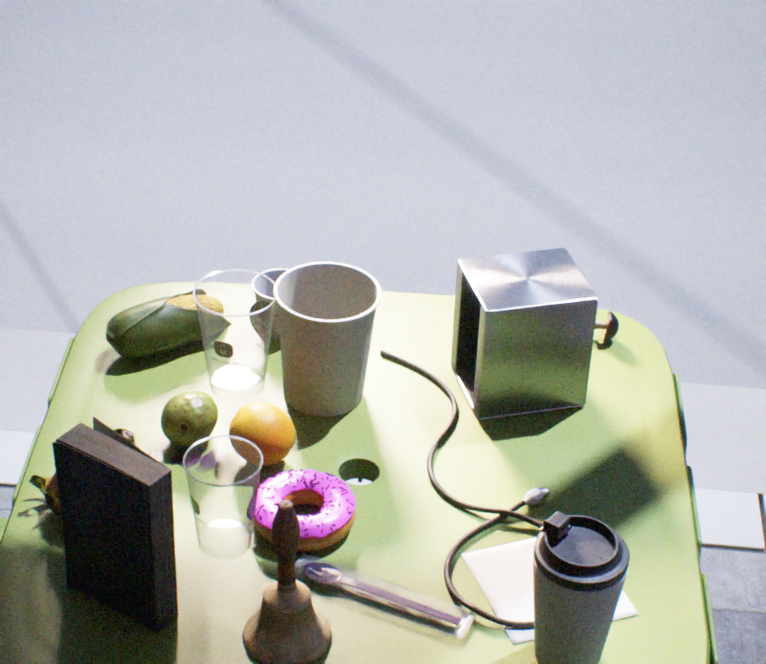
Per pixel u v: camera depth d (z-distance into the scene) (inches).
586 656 61.78
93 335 79.24
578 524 61.40
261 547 67.77
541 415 75.30
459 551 67.92
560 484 71.48
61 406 74.80
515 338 72.73
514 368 73.64
